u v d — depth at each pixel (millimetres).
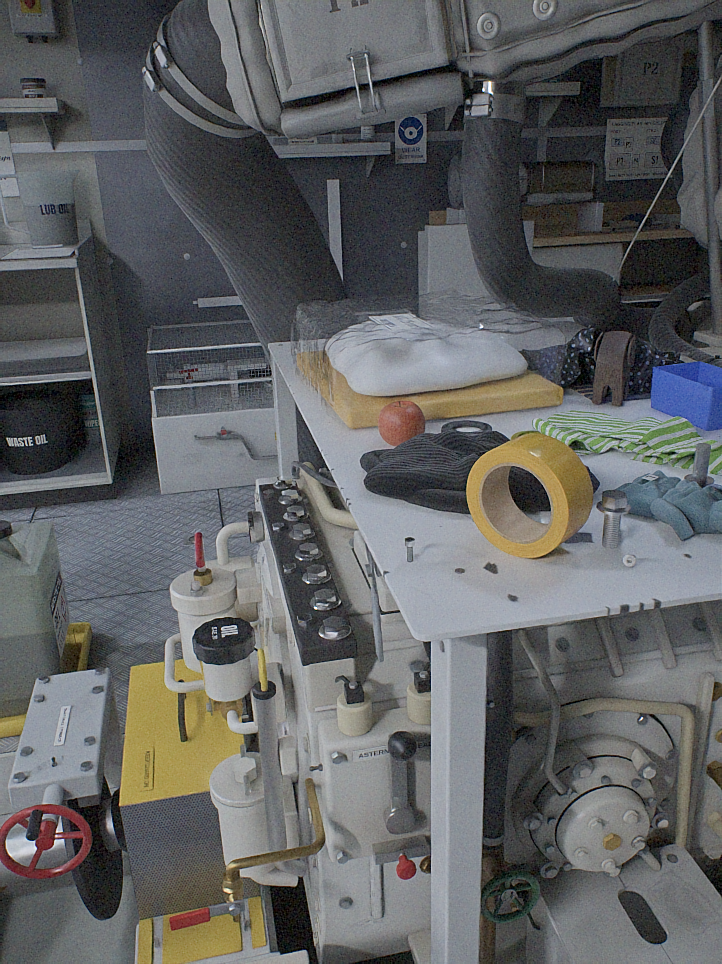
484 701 803
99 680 1590
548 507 885
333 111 1367
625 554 801
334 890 1164
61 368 2990
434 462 948
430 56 1306
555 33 1290
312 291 1762
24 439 2996
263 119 1407
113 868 1546
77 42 2978
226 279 3381
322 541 1352
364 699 1020
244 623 1192
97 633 2201
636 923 1267
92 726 1462
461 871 879
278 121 1410
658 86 3262
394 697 1086
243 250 1693
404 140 3316
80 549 2680
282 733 1306
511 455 771
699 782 1223
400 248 3484
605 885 1166
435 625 692
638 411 1225
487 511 815
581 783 1098
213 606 1393
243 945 1321
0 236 3138
